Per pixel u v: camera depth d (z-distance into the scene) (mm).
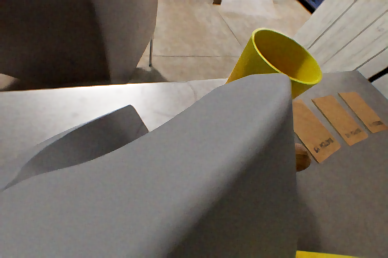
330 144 303
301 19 3174
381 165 320
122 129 97
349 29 1069
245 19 2364
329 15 1148
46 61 538
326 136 311
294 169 52
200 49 1648
